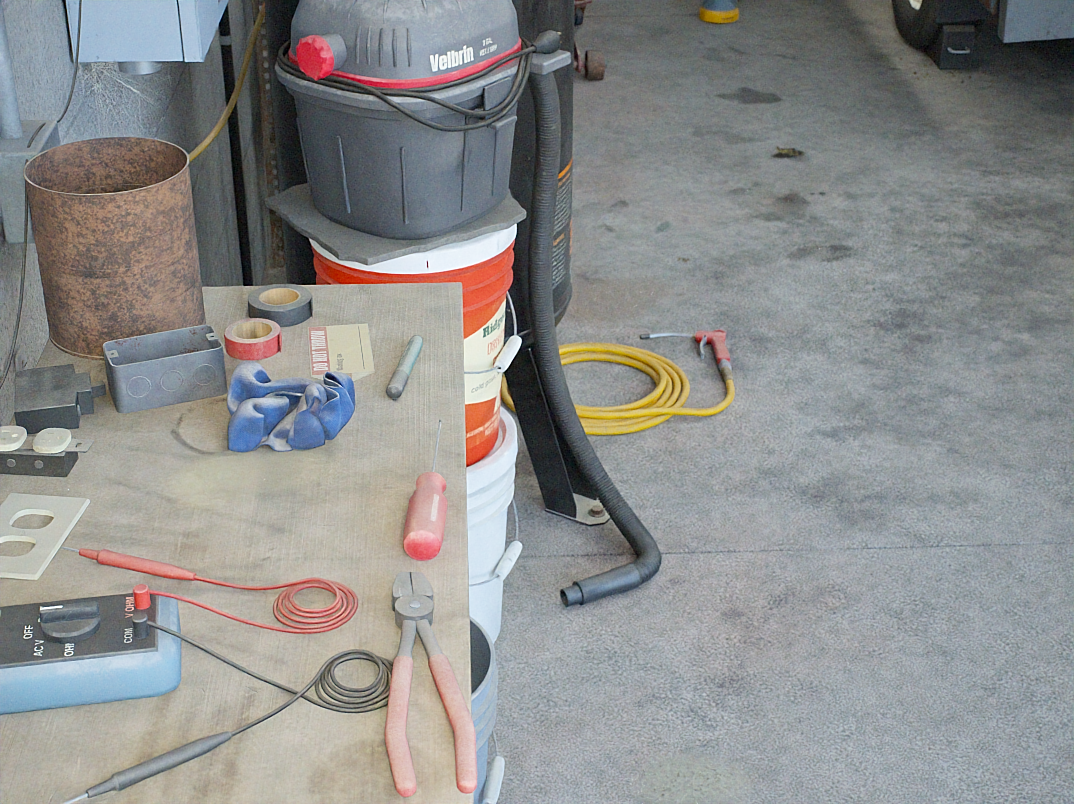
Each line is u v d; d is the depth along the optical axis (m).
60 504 1.356
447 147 2.169
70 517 1.339
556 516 3.002
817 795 2.367
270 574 1.279
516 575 2.840
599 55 5.137
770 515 3.007
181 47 2.006
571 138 2.812
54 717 1.131
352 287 1.733
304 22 2.147
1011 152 4.635
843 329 3.666
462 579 1.274
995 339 3.625
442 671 1.156
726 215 4.232
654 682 2.588
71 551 1.306
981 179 4.455
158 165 1.642
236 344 1.583
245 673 1.173
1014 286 3.864
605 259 3.991
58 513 1.344
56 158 1.614
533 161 2.691
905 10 5.509
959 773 2.408
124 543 1.316
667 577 2.836
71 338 1.588
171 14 1.985
